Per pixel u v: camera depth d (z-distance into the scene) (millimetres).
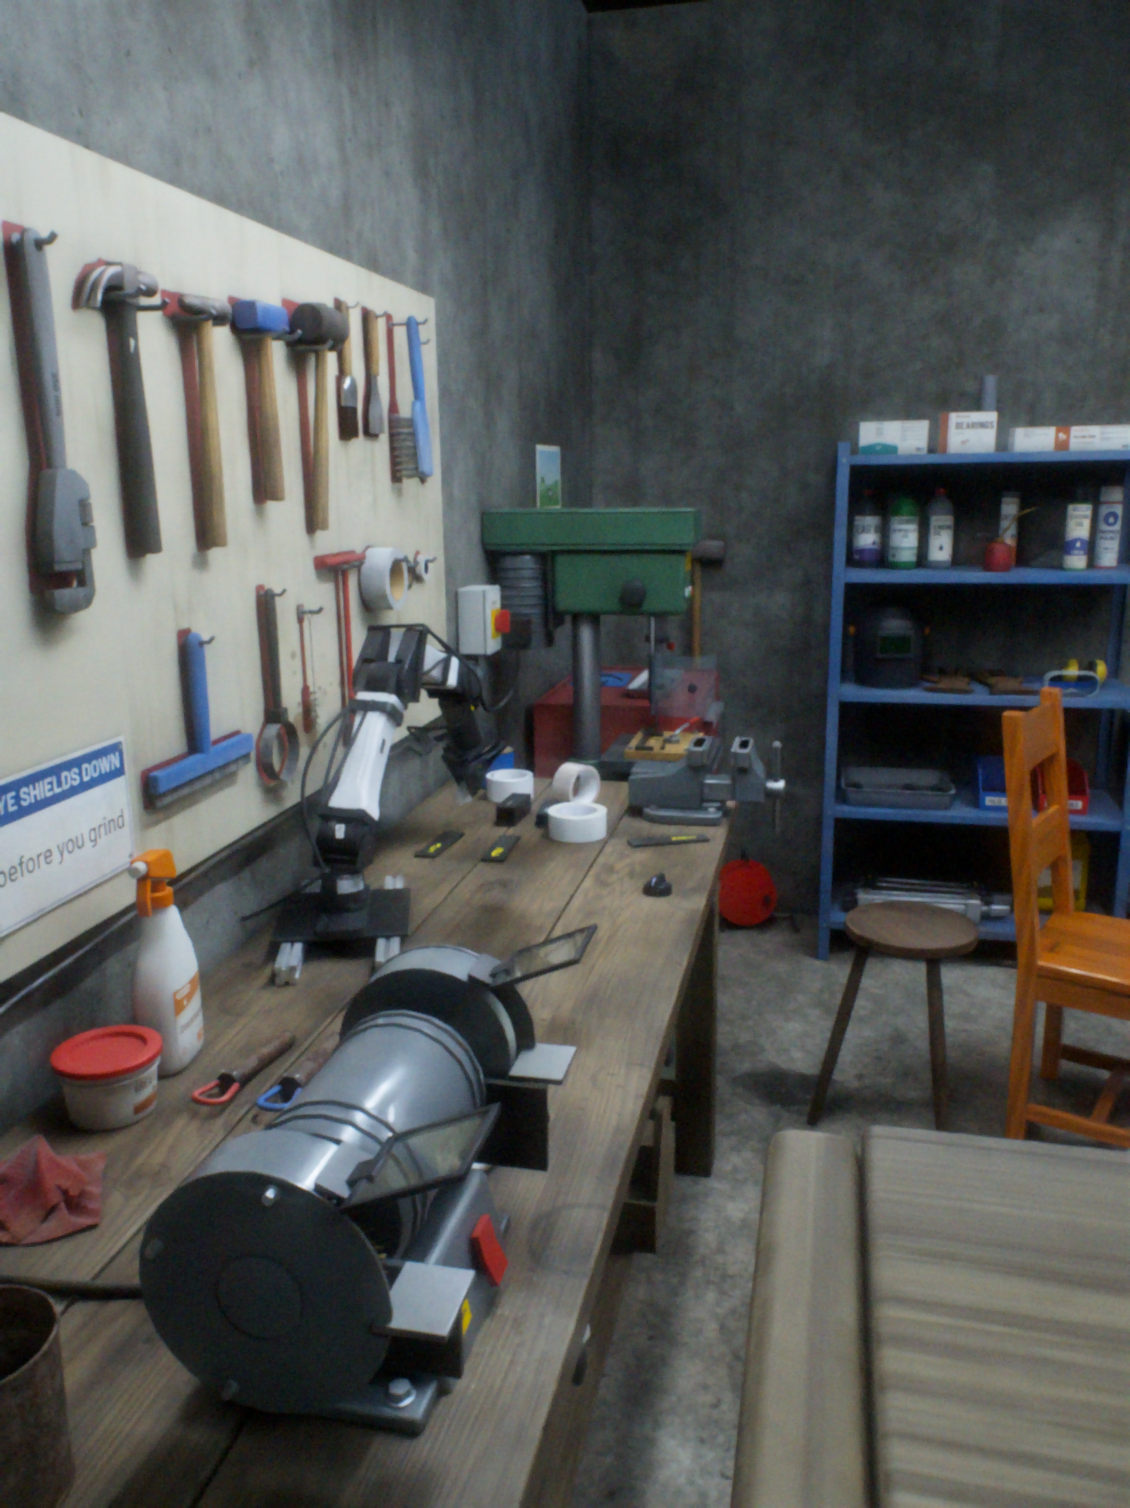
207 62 1603
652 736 3049
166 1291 802
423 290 2444
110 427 1384
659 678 2962
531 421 3335
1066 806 3012
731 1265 2437
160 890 1375
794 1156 140
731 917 4173
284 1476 835
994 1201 129
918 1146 140
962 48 3628
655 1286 2377
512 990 1119
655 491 4125
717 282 3927
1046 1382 104
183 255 1523
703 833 2292
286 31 1821
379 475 2194
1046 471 3840
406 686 1861
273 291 1764
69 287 1304
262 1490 824
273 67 1784
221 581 1644
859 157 3754
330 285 1957
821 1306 115
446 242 2573
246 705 1728
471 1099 1006
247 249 1684
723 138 3827
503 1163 1090
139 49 1452
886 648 3724
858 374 3897
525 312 3228
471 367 2778
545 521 2858
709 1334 2245
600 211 3957
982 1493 93
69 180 1299
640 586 2835
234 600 1682
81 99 1347
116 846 1419
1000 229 3714
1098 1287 116
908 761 4145
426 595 2471
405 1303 783
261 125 1753
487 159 2840
